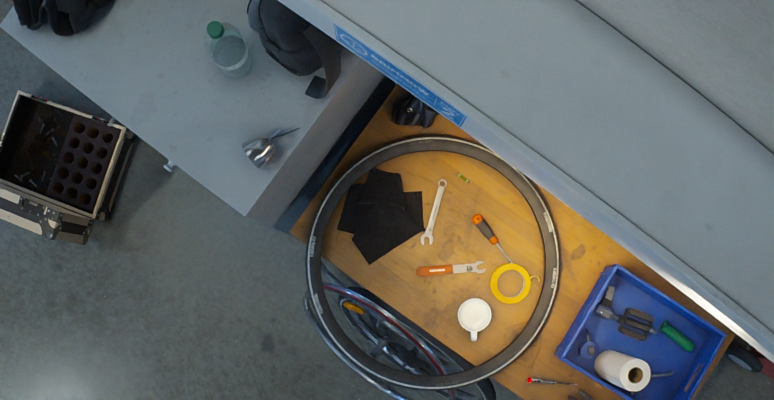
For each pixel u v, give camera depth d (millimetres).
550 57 1318
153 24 1926
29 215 2676
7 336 3151
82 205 3034
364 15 1327
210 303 3163
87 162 3157
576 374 2281
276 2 1609
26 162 3211
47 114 3231
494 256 2319
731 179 1294
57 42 1924
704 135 1302
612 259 2315
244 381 3130
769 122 1216
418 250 2322
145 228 3195
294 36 1672
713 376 3112
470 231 2327
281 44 1703
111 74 1913
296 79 1908
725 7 1023
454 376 2250
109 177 3072
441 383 2242
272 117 1899
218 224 3195
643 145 1301
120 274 3177
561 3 1327
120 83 1911
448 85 1314
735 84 1194
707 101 1308
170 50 1918
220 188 1882
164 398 3123
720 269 1278
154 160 3224
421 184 2342
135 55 1918
